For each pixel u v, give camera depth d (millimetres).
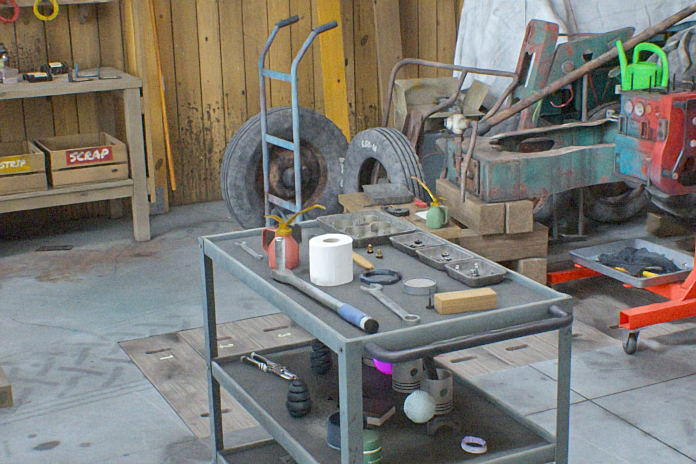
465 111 5926
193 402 4093
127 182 6020
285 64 6964
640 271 4728
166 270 5623
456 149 4986
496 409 2848
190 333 4769
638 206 6230
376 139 5341
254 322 4877
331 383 3032
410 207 4822
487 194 4695
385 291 2655
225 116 6873
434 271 2791
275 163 5877
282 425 2792
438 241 2953
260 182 5898
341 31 6932
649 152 4487
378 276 2765
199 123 6810
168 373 4358
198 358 4498
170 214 6676
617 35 5672
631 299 5035
